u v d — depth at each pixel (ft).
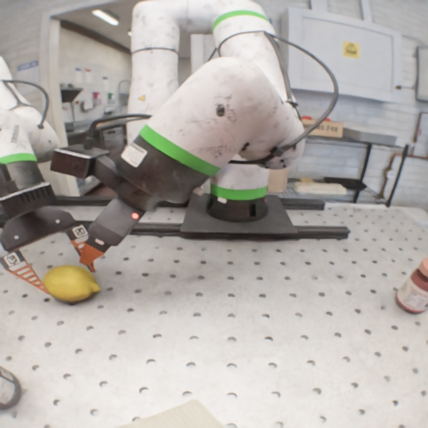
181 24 1.350
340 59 3.429
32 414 0.555
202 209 2.153
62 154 0.812
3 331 0.963
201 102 0.700
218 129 0.738
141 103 1.492
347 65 3.479
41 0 2.954
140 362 0.919
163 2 1.182
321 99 4.447
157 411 0.690
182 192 0.885
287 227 1.854
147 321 1.152
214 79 0.676
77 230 1.228
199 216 2.026
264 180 1.838
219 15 1.238
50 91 4.512
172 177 0.818
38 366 0.830
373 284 1.362
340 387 0.753
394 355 0.856
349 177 5.405
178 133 0.741
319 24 3.052
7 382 0.605
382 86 3.612
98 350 0.959
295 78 3.729
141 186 0.824
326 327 1.089
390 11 2.853
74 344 0.973
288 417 0.649
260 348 0.999
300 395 0.746
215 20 1.277
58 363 0.854
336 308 1.206
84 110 10.707
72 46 8.129
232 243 1.848
